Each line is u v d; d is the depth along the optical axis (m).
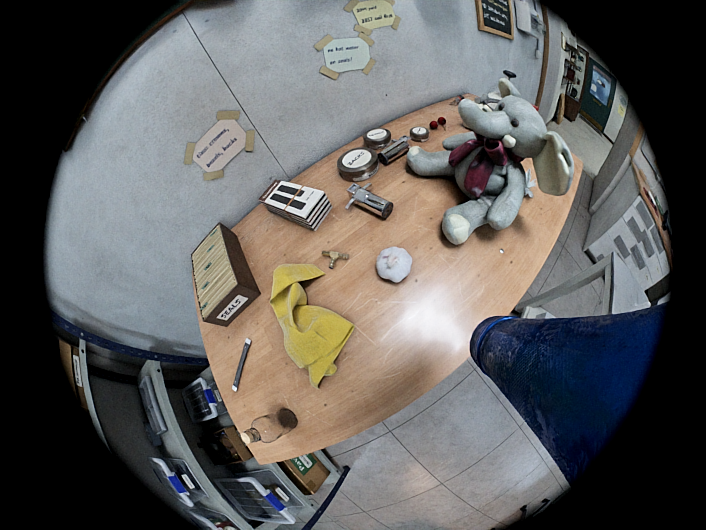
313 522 0.212
